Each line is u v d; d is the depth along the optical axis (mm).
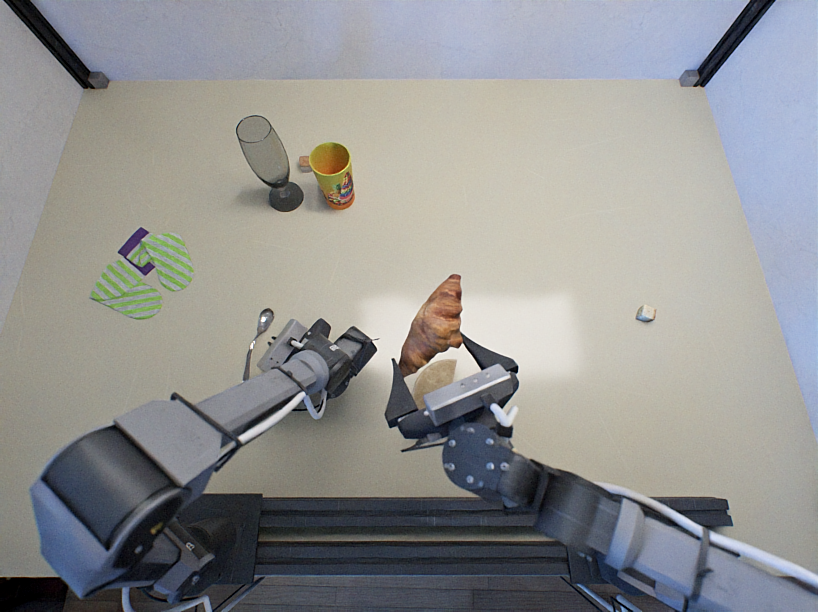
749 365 756
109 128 942
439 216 862
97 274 820
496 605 1346
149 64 949
